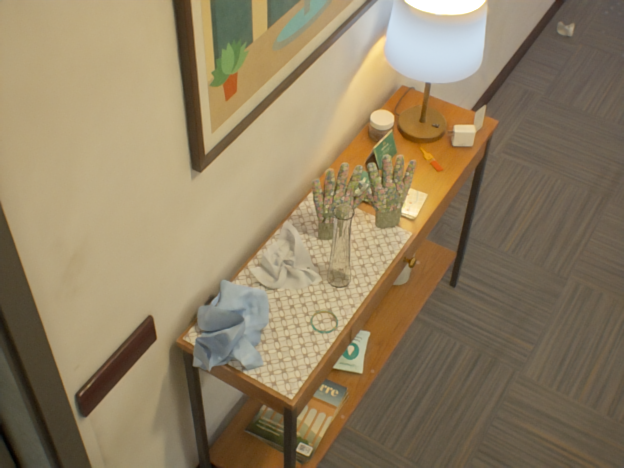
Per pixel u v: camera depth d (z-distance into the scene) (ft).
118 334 6.164
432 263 10.122
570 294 10.639
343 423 8.666
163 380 7.135
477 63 7.801
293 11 6.405
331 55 7.432
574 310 10.472
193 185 6.236
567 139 12.602
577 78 13.595
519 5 12.512
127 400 6.710
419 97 9.024
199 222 6.552
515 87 13.412
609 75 13.662
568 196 11.801
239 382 6.957
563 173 12.110
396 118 8.786
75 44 4.517
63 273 5.265
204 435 7.978
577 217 11.534
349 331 7.035
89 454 6.523
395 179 7.337
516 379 9.787
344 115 8.268
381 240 7.630
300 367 6.711
